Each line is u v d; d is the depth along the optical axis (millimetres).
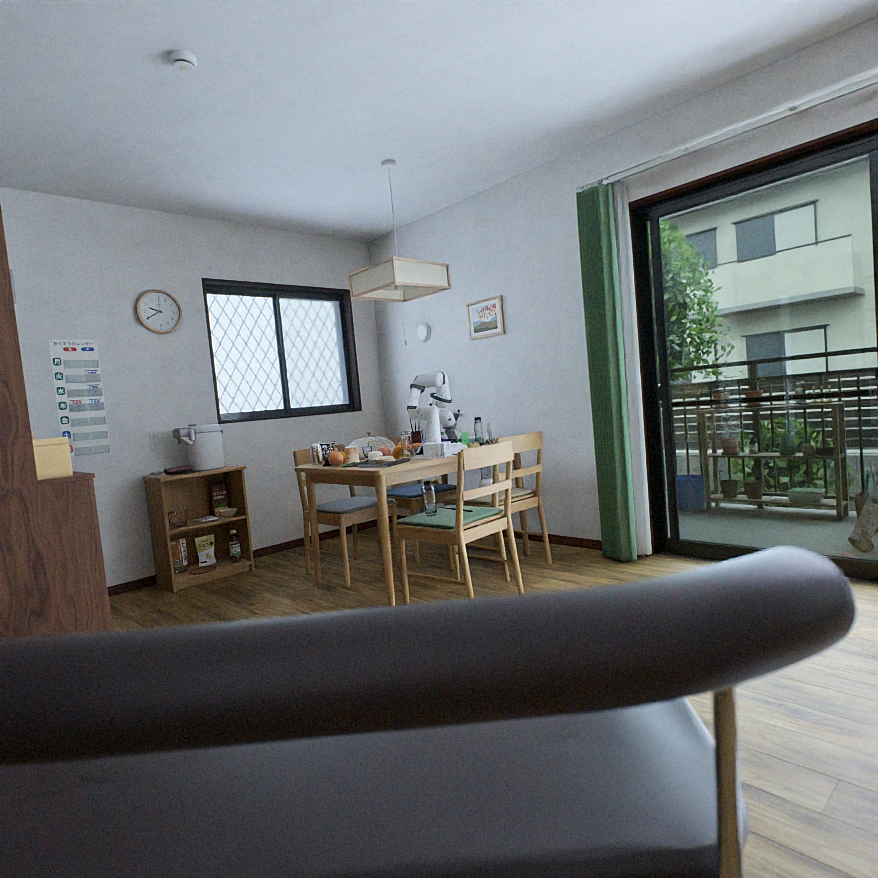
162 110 2592
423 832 733
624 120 3100
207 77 2376
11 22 1964
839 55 2472
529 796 777
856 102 2447
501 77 2574
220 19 2041
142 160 3056
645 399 3350
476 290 4099
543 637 541
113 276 3594
